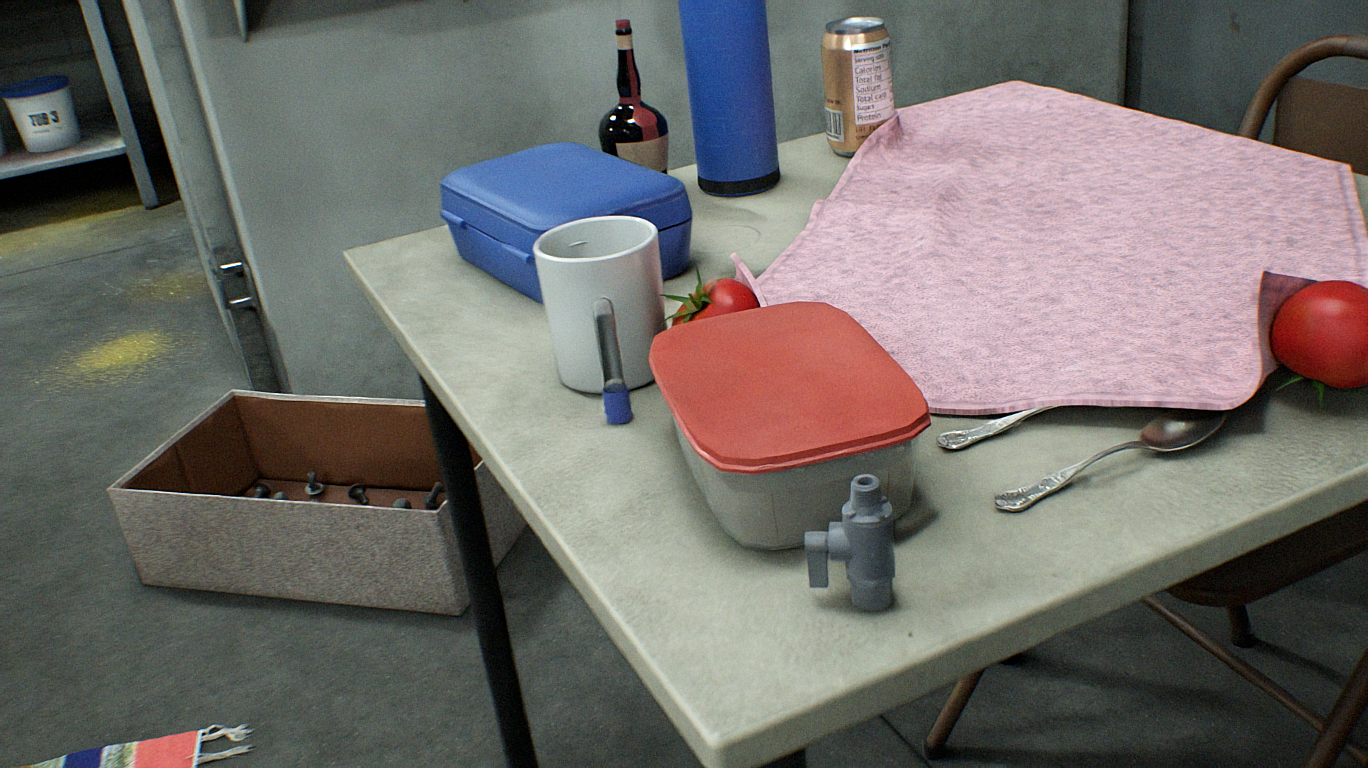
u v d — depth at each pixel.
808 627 0.590
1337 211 0.958
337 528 1.877
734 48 1.101
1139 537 0.626
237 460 2.270
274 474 2.316
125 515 1.995
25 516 2.307
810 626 0.591
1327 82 1.285
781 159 1.251
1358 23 2.304
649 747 1.597
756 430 0.638
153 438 2.539
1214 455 0.685
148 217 3.929
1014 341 0.824
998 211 1.042
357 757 1.639
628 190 0.968
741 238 1.063
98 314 3.208
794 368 0.696
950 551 0.632
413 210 2.350
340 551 1.897
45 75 4.311
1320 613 1.687
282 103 2.184
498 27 2.297
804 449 0.613
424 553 1.850
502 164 1.069
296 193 2.248
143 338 3.028
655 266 0.812
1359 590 1.721
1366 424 0.696
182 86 2.324
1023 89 1.361
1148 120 1.215
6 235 3.917
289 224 2.262
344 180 2.276
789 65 2.580
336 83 2.210
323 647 1.858
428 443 2.177
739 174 1.150
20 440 2.596
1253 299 0.689
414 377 2.469
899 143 1.226
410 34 2.235
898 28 2.660
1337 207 0.965
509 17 2.299
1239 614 1.614
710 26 1.094
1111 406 0.733
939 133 1.255
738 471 0.613
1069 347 0.809
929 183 1.120
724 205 1.144
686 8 1.101
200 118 2.357
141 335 3.047
